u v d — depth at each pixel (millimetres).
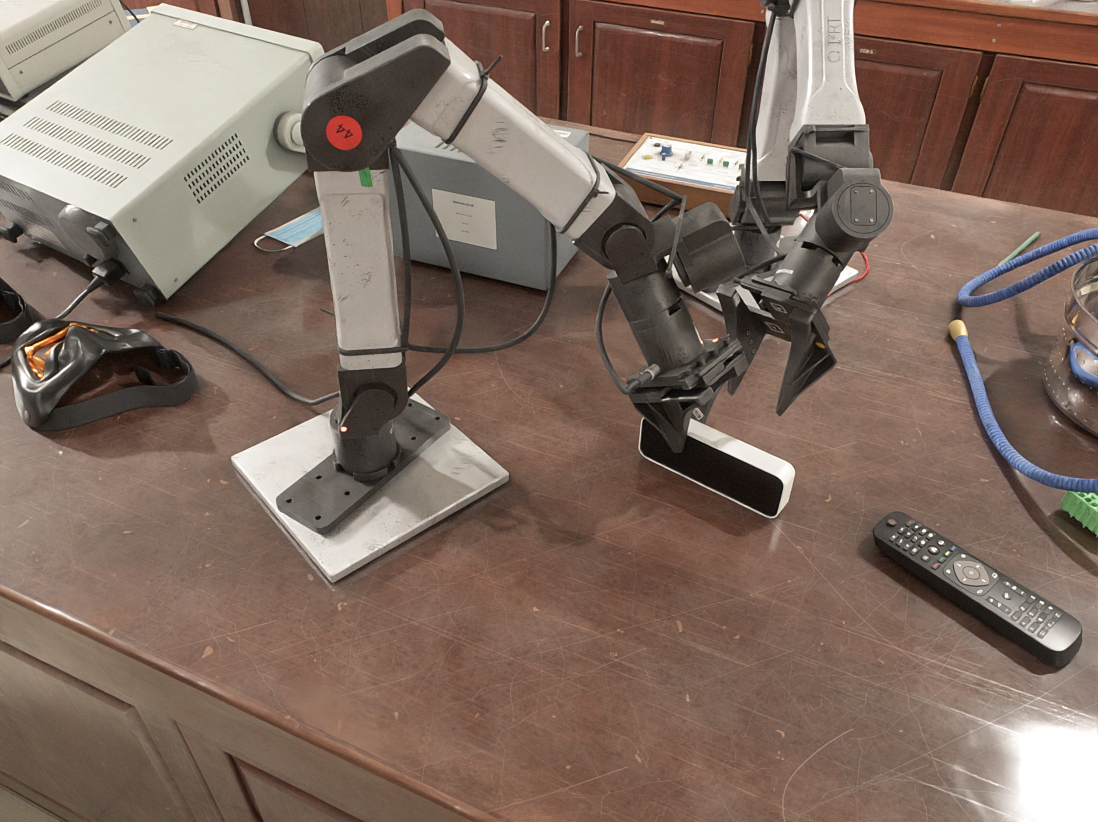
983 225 1363
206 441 972
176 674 752
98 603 803
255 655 761
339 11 3909
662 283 813
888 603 808
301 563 840
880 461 953
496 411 1014
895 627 788
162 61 1266
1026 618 769
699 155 1451
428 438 941
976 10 2302
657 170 1406
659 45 2706
